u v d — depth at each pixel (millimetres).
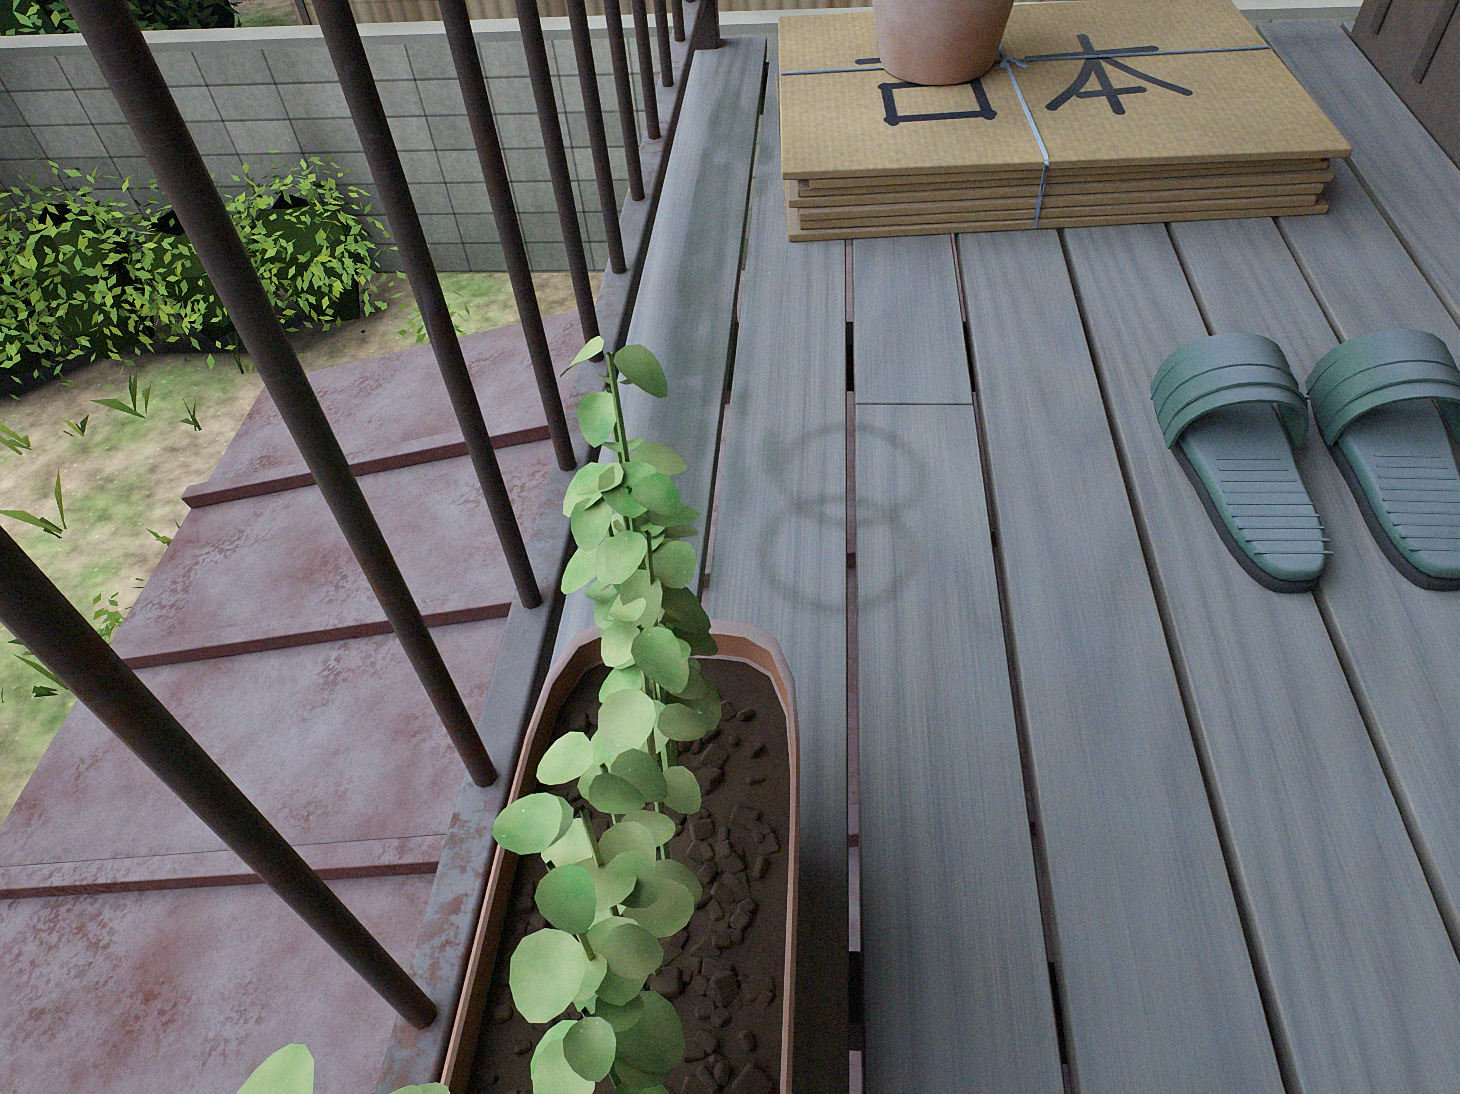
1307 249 982
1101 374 884
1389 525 713
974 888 575
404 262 424
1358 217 1015
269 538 1907
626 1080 321
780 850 483
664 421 865
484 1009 441
